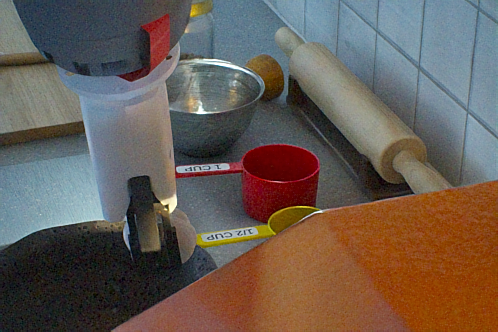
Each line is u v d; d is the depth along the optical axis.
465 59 1.264
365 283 0.507
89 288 1.036
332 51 1.599
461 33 1.264
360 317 0.493
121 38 0.675
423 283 0.506
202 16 1.758
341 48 1.569
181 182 1.340
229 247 1.228
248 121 1.369
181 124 1.336
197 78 1.442
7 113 1.445
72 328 1.017
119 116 0.724
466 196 0.568
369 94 1.362
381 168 1.281
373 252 0.526
